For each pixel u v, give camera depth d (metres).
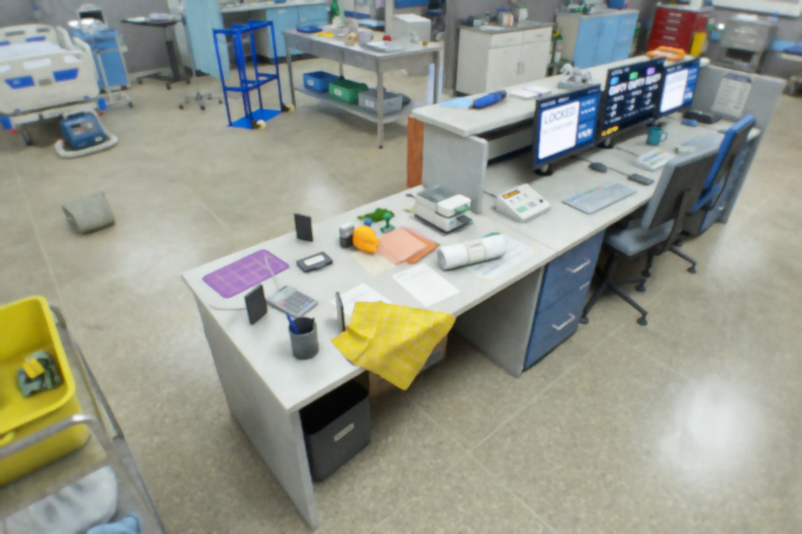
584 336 2.551
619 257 3.187
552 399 2.200
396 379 1.507
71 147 4.625
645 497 1.803
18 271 2.982
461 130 1.972
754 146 3.248
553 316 2.209
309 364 1.366
